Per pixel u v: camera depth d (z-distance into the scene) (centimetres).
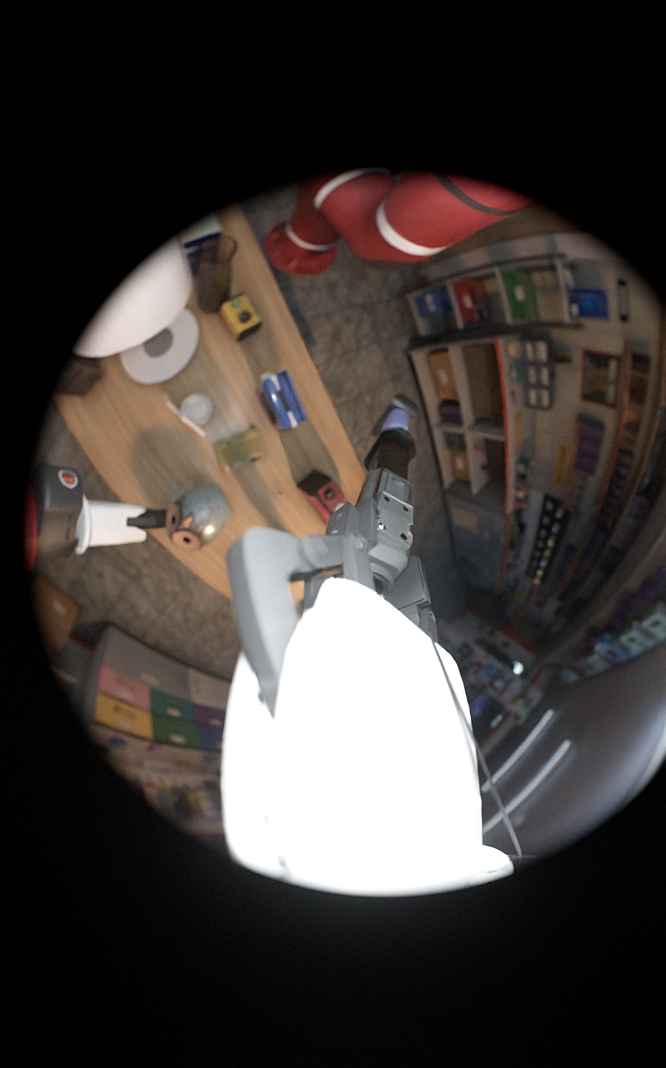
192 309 23.2
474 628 463.7
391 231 11.6
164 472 36.1
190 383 32.3
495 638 448.6
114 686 50.4
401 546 13.3
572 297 55.3
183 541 37.0
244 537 5.2
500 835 47.9
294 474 59.3
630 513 116.7
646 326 40.7
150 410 28.4
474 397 158.9
